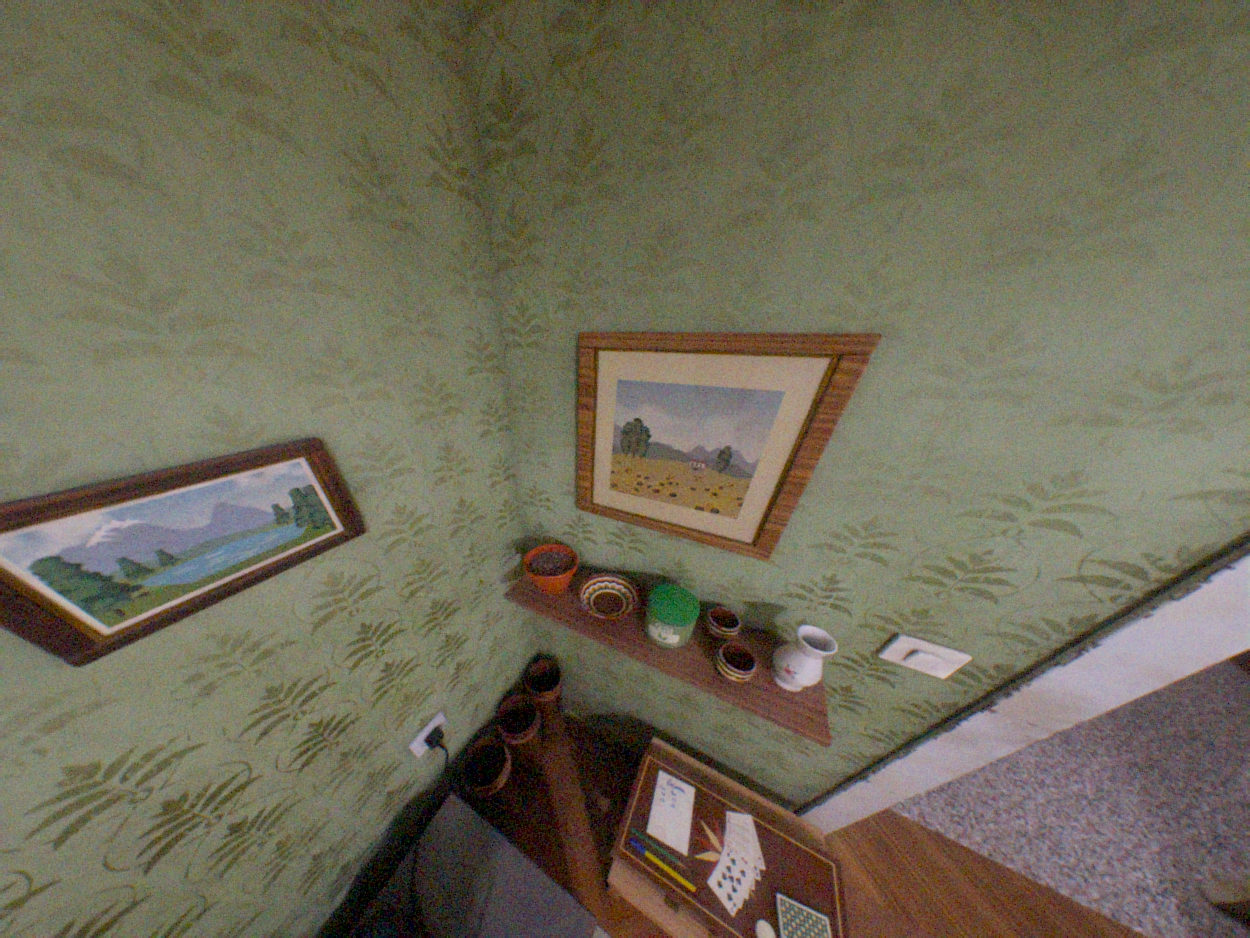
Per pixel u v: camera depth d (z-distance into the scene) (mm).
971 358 319
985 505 371
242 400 311
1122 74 221
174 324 263
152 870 359
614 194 389
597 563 760
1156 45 212
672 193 364
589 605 663
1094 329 278
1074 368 293
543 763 1161
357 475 427
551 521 763
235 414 310
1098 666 386
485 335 544
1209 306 248
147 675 310
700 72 310
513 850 664
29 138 196
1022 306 289
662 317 432
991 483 359
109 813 315
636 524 614
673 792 808
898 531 427
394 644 570
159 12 220
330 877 601
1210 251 237
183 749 351
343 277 352
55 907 302
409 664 617
